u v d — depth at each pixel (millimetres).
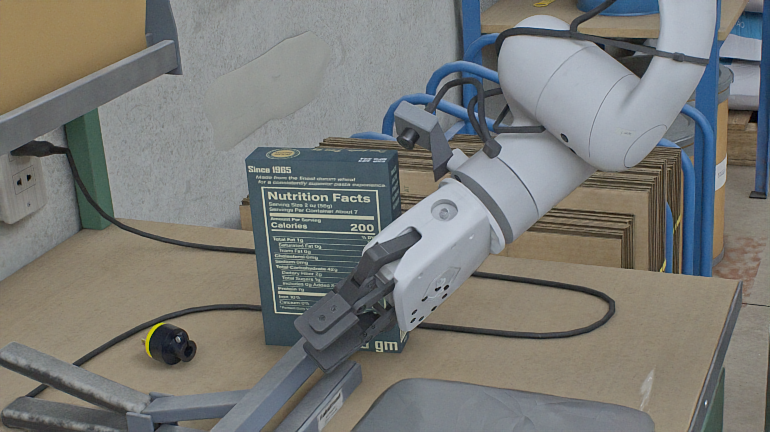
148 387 1146
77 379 1050
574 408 1055
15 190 1361
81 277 1392
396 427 1045
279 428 1024
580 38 943
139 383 1154
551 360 1143
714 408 1204
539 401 1070
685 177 2329
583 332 1185
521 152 1002
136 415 1021
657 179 1784
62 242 1494
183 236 1486
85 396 1044
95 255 1449
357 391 1114
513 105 1003
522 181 996
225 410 990
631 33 2586
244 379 1148
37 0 1121
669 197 2221
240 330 1243
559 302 1253
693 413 1044
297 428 1022
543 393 1089
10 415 1085
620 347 1157
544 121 967
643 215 1751
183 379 1156
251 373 1158
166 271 1392
